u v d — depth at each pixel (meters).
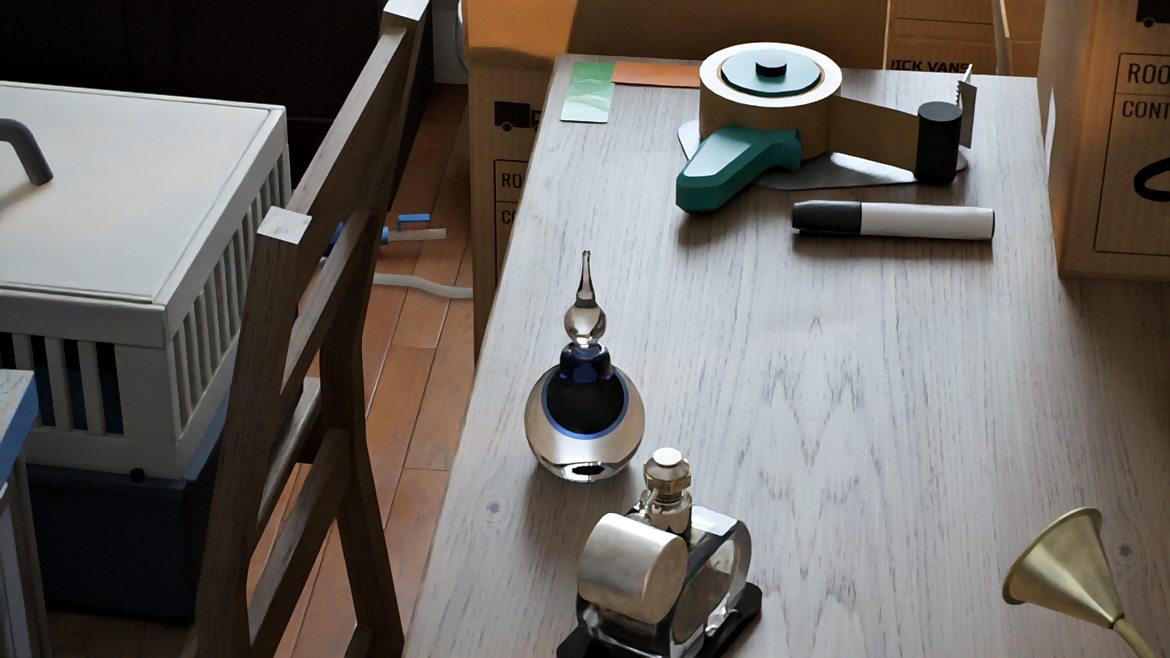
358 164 1.847
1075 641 1.385
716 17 2.091
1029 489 1.506
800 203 1.755
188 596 1.840
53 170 1.868
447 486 1.506
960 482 1.511
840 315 1.672
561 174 1.836
